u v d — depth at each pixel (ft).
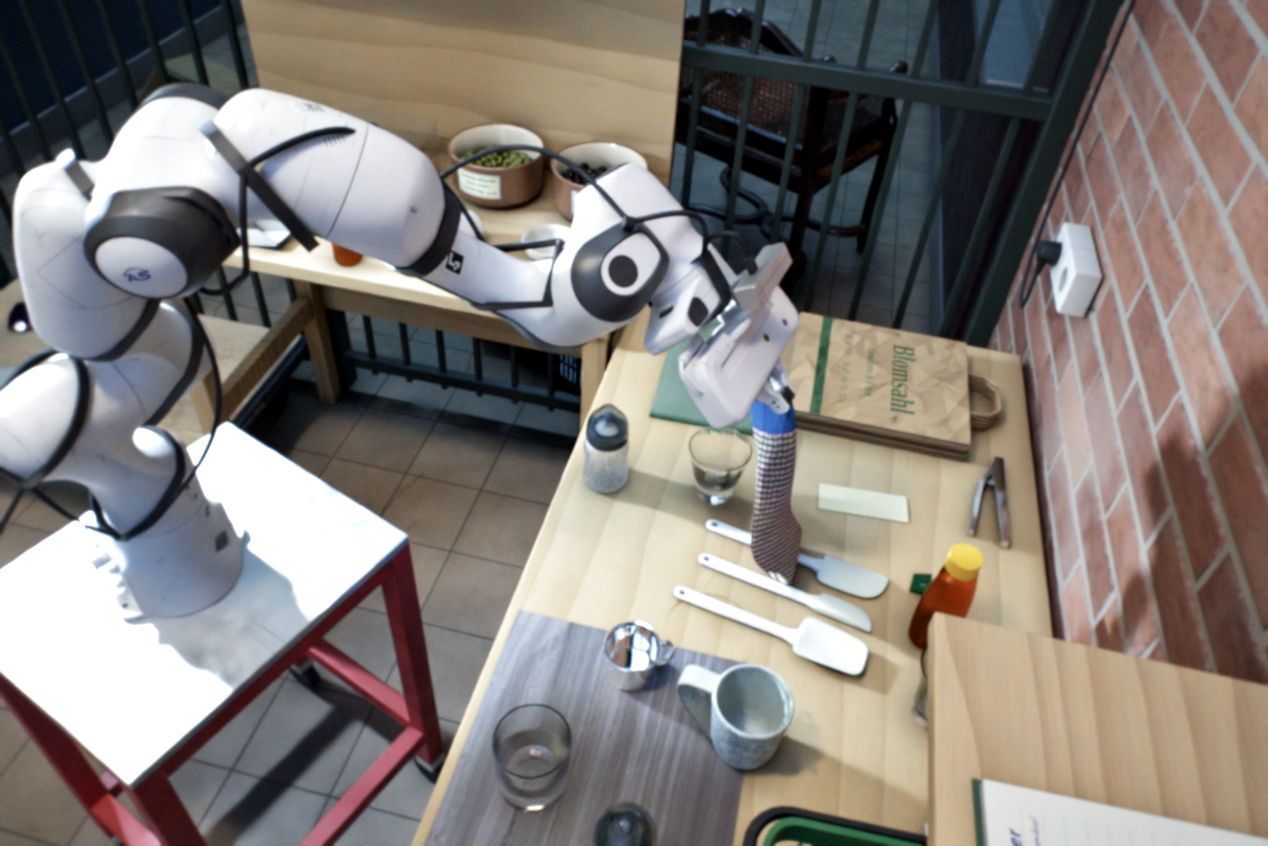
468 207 6.015
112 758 3.488
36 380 3.144
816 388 4.956
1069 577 4.164
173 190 2.456
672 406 4.935
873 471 4.707
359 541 4.309
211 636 3.894
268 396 7.483
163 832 3.709
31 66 10.912
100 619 3.920
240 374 6.822
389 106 6.418
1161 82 4.260
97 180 2.665
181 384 3.450
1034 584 4.239
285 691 6.261
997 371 5.369
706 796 3.412
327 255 5.519
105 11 6.598
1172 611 3.121
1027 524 4.507
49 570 4.084
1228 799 1.916
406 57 6.153
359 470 7.775
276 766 5.880
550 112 6.173
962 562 3.650
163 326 3.239
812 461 4.733
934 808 1.869
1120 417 3.921
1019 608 4.134
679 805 3.381
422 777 5.887
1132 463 3.706
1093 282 4.481
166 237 2.448
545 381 8.752
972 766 1.934
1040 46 5.353
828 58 7.979
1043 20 7.382
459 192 5.992
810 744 3.593
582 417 5.711
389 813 5.708
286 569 4.168
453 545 7.258
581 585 4.076
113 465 3.339
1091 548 3.957
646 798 3.392
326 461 7.826
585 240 2.984
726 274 3.209
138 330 3.035
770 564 3.800
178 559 3.815
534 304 3.061
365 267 5.453
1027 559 4.345
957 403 4.938
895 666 3.874
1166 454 3.408
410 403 8.414
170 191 2.455
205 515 3.866
